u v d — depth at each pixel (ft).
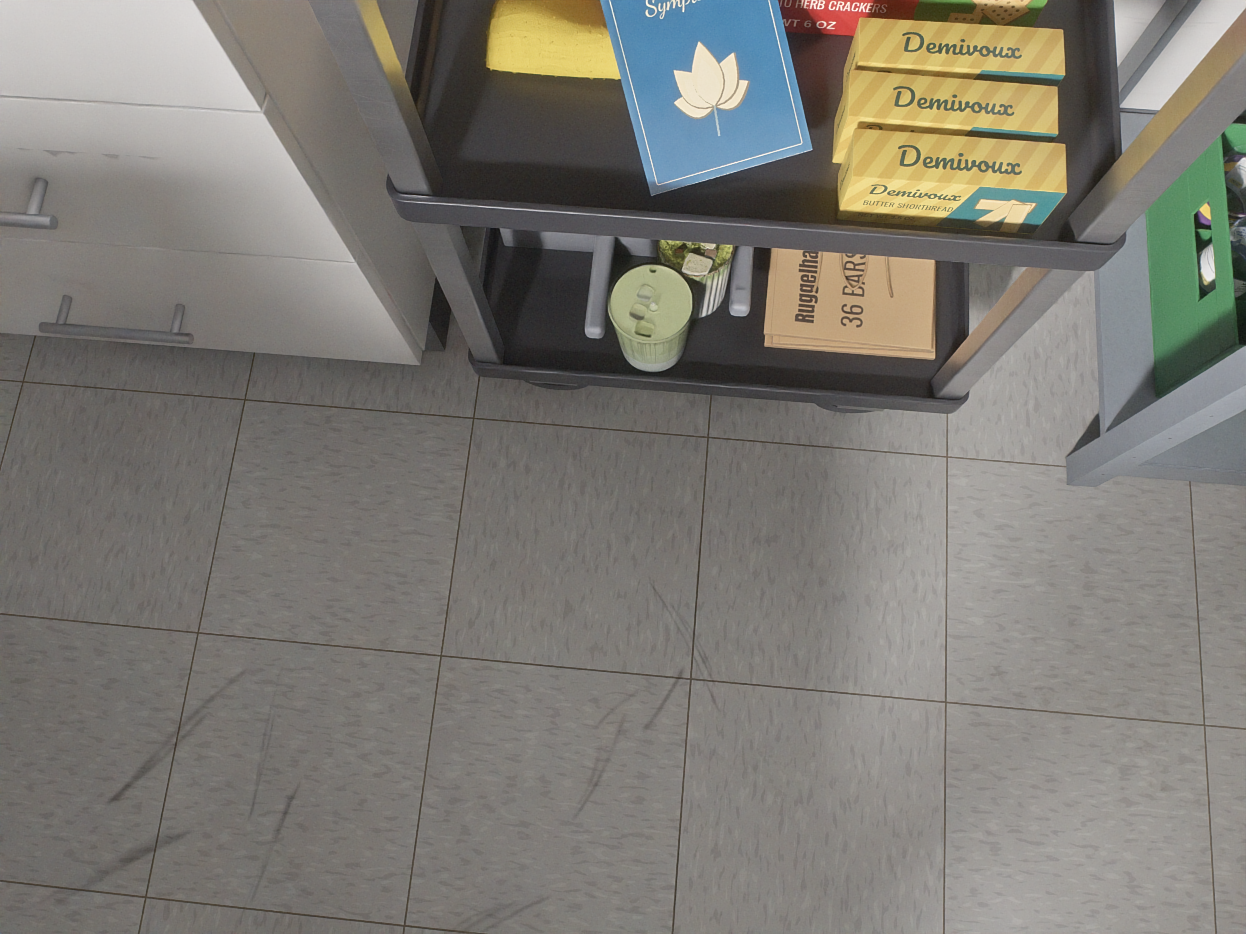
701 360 3.531
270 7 2.190
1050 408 4.035
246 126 2.267
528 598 3.875
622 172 2.446
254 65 2.144
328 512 3.985
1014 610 3.821
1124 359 3.739
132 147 2.403
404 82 2.055
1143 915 3.523
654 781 3.683
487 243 3.582
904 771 3.673
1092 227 2.223
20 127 2.358
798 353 3.530
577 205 2.424
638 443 4.034
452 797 3.683
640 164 2.450
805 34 2.541
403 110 2.065
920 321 3.477
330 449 4.056
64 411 4.126
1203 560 3.856
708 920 3.552
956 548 3.891
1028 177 2.199
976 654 3.780
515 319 3.589
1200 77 1.780
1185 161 1.946
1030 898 3.547
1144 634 3.786
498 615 3.860
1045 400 4.045
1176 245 3.626
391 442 4.058
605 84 2.514
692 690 3.768
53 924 3.594
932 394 3.442
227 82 2.106
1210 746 3.671
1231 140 3.484
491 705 3.769
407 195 2.349
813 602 3.847
